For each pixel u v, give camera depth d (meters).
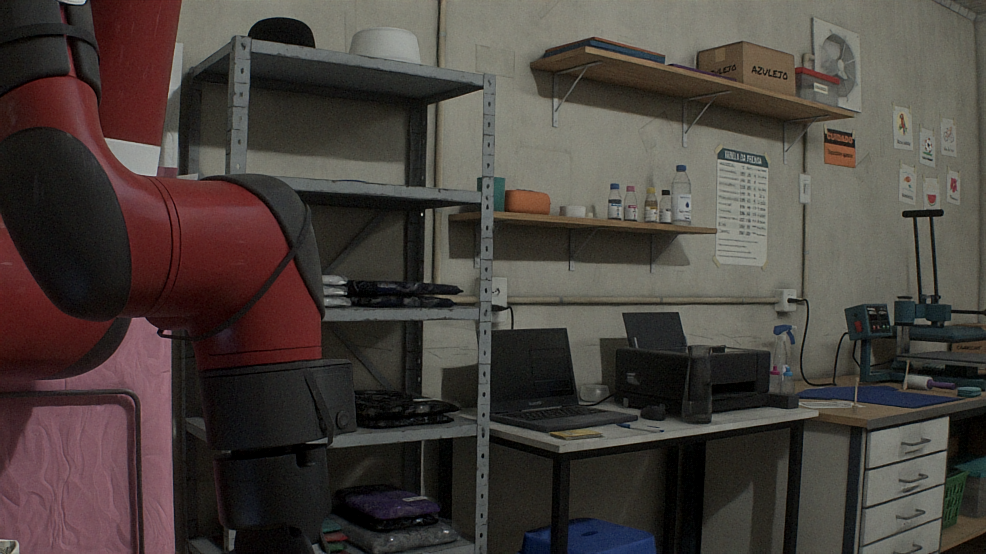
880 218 3.804
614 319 2.899
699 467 3.052
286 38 1.981
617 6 2.883
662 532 3.058
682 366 2.434
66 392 0.826
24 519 0.811
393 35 2.144
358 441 1.983
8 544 0.504
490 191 2.165
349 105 2.352
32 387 0.816
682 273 3.075
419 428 2.079
